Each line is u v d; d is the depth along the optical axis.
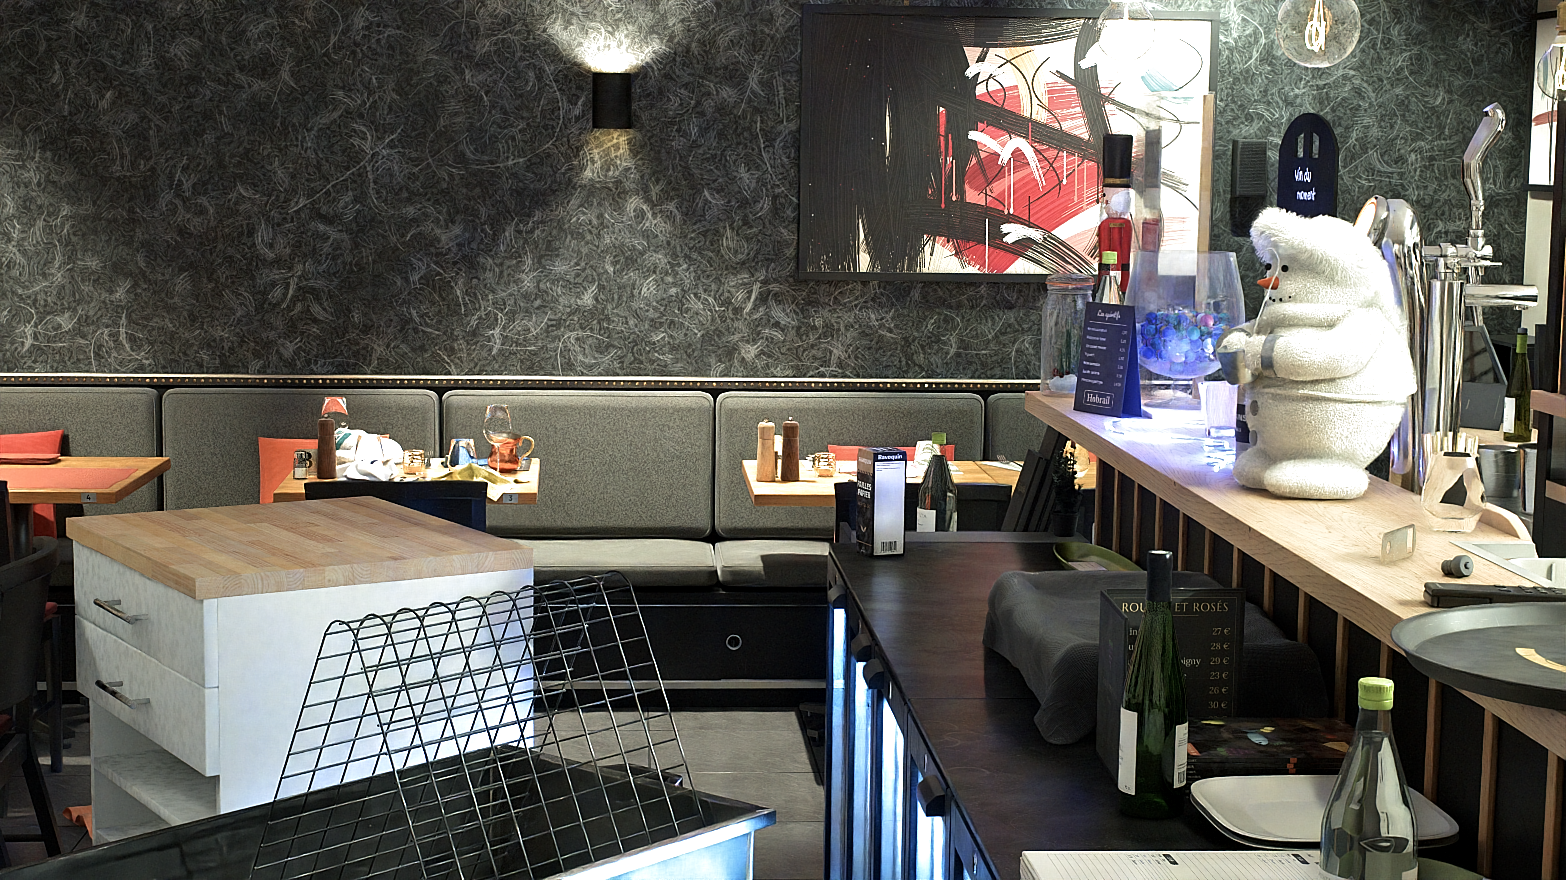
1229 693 3.054
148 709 4.330
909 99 7.382
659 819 2.930
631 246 7.411
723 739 6.723
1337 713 3.110
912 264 7.446
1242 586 3.629
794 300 7.467
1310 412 3.393
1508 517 3.132
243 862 2.801
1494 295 3.526
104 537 4.457
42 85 7.228
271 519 4.680
